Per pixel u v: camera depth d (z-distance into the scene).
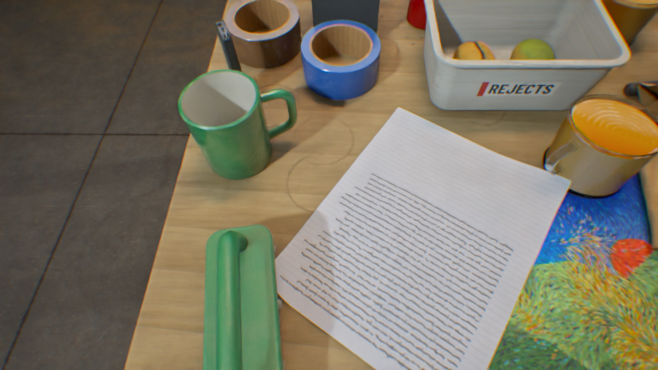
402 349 0.338
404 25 0.582
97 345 1.100
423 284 0.367
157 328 0.356
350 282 0.374
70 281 1.202
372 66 0.478
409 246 0.388
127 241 1.270
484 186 0.424
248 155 0.408
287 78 0.527
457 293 0.362
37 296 1.179
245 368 0.297
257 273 0.337
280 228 0.407
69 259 1.241
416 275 0.372
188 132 1.511
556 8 0.499
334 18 0.532
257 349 0.304
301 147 0.464
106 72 1.703
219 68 0.540
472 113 0.487
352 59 0.544
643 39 0.555
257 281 0.333
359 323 0.353
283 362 0.335
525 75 0.425
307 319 0.358
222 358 0.259
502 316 0.350
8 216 1.329
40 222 1.314
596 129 0.380
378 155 0.453
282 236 0.403
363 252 0.390
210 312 0.320
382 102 0.500
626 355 0.332
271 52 0.516
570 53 0.498
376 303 0.362
